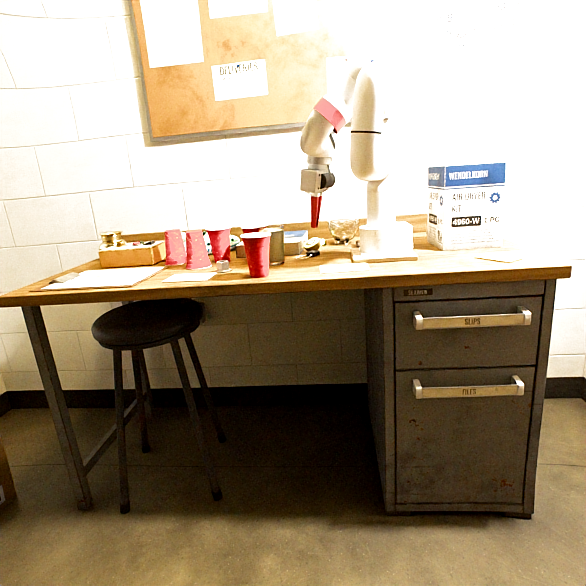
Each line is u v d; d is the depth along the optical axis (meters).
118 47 1.456
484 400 1.044
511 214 1.495
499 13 1.320
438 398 1.054
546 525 1.120
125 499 1.259
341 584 0.992
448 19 1.335
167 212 1.614
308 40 1.377
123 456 1.239
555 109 1.384
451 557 1.039
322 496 1.278
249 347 1.750
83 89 1.509
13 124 1.571
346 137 1.473
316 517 1.199
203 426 1.704
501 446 1.077
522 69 1.359
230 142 1.516
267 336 1.727
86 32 1.453
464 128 1.427
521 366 1.012
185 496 1.321
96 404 1.905
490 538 1.084
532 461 1.081
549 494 1.213
